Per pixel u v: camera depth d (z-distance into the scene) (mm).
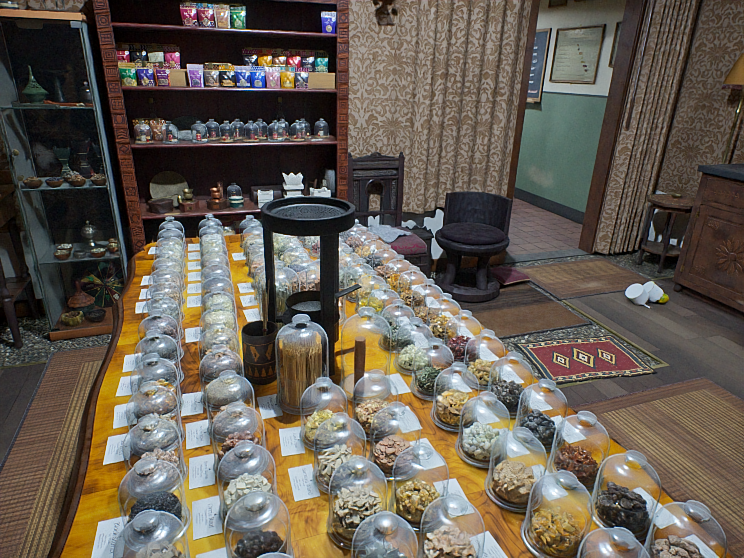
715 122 3756
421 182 3451
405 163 3392
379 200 3467
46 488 1797
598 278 3806
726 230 3218
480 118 3500
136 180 2925
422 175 3432
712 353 2819
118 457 898
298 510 803
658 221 4318
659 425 2214
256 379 1106
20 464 1900
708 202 3311
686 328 3094
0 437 2040
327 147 3223
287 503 815
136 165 2896
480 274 3323
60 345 2725
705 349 2859
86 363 2548
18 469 1877
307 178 3210
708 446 2096
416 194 3500
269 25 2855
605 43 4661
